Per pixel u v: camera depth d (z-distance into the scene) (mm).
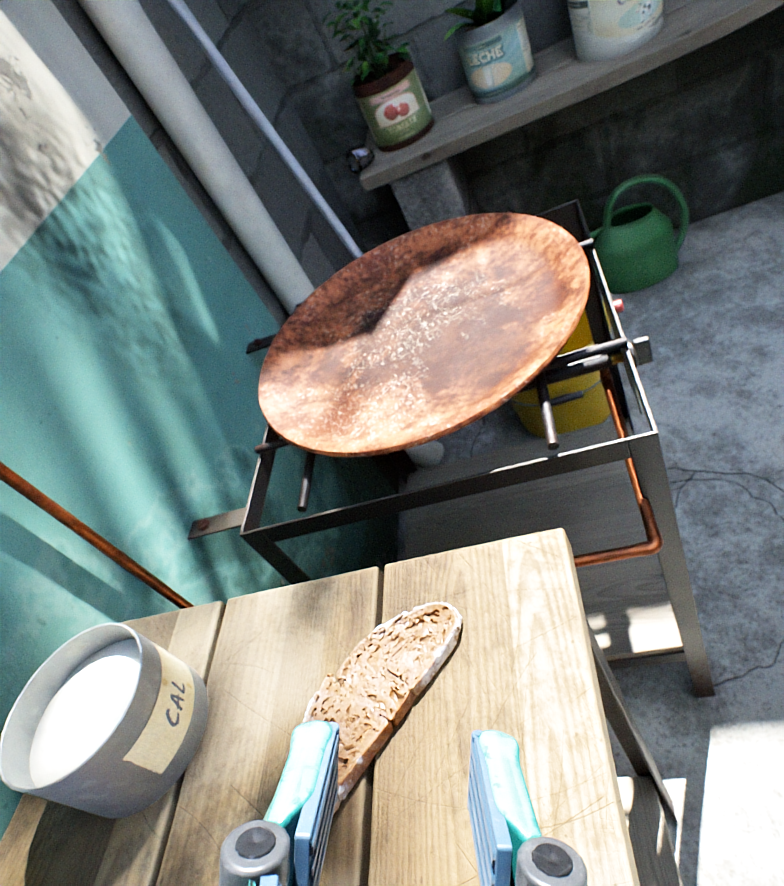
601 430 1314
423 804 427
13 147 764
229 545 945
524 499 1276
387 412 774
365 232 2006
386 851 418
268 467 892
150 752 489
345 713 477
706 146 1799
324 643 542
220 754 514
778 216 1825
